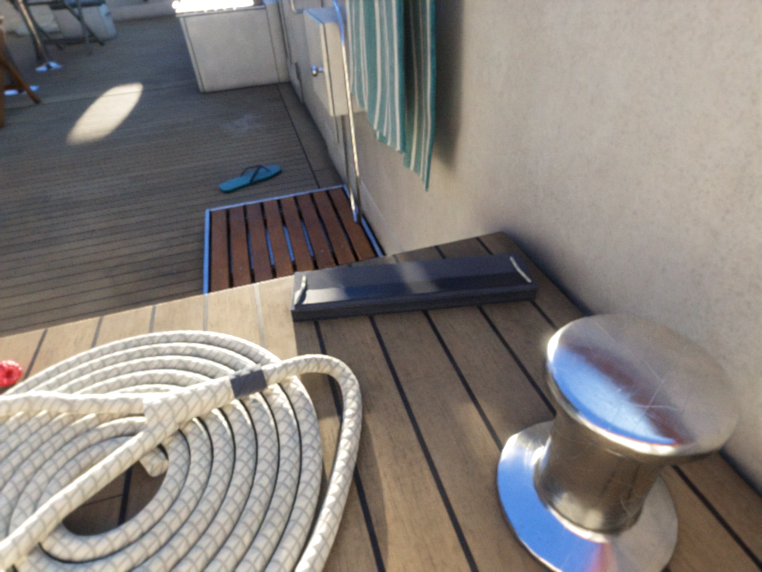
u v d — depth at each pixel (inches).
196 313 18.04
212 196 66.17
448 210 29.21
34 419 13.73
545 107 17.18
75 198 68.21
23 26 208.04
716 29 10.39
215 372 14.90
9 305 48.55
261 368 13.76
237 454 12.55
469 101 23.08
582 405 8.00
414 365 15.32
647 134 12.92
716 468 11.96
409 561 10.63
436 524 11.25
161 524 11.07
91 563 10.51
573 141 16.06
